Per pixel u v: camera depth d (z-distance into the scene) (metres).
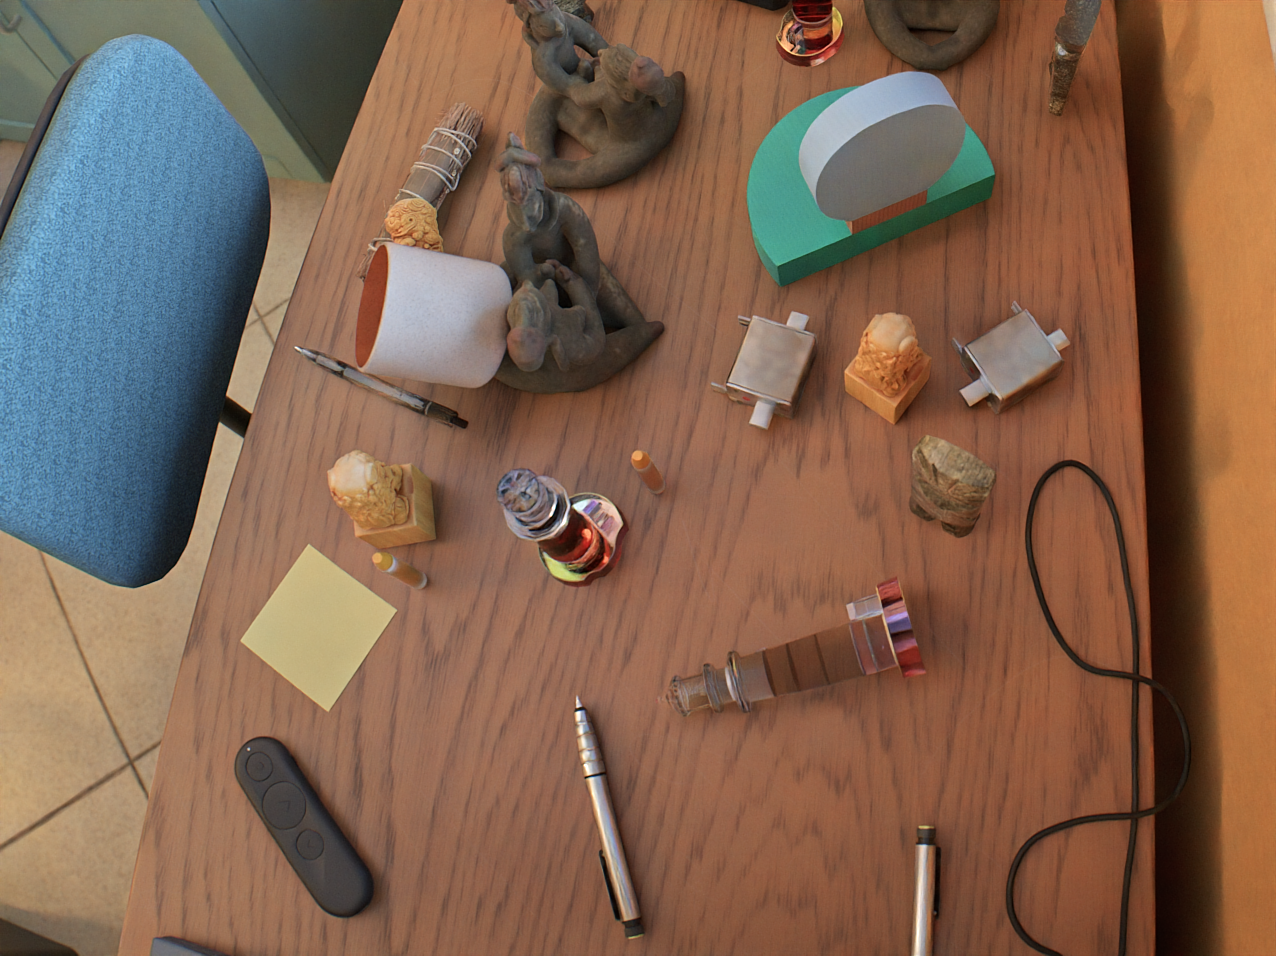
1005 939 0.497
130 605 1.162
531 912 0.488
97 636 1.128
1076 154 0.825
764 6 0.891
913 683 0.588
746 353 0.684
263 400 0.663
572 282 0.679
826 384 0.703
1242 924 0.490
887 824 0.536
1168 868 0.638
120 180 0.654
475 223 0.760
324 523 0.617
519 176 0.642
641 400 0.688
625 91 0.726
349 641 0.572
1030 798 0.548
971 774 0.556
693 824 0.529
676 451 0.669
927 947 0.485
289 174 1.493
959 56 0.860
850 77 0.859
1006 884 0.515
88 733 1.048
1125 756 0.564
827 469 0.668
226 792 0.504
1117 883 0.518
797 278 0.748
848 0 0.907
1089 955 0.492
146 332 0.673
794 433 0.681
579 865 0.508
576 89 0.759
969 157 0.779
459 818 0.517
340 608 0.584
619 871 0.500
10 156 1.561
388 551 0.611
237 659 0.555
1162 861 0.654
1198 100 0.803
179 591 1.185
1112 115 0.849
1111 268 0.766
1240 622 0.584
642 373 0.700
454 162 0.767
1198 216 0.777
